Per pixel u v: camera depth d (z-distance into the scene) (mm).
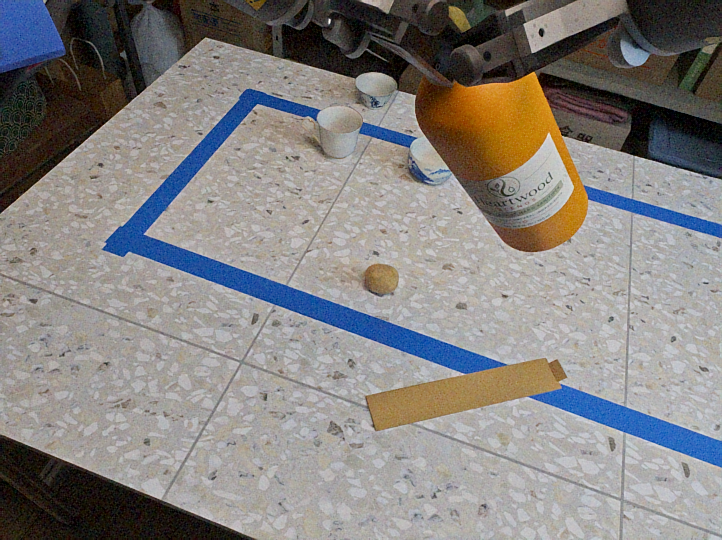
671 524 621
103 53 1964
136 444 620
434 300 793
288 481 610
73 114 1615
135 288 756
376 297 786
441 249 858
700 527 621
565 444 670
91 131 1671
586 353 759
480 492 623
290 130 1014
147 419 640
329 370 704
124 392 658
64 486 1284
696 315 822
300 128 1021
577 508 622
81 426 627
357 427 658
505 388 708
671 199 992
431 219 899
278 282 786
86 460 604
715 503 641
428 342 745
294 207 886
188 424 641
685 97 1628
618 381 735
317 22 312
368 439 650
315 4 301
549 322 787
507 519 607
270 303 761
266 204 885
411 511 602
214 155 949
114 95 1778
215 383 677
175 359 693
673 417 708
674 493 644
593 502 628
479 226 899
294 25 248
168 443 624
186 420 643
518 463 649
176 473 604
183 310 740
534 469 646
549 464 652
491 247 871
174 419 643
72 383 659
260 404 665
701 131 1884
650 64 1618
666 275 869
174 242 815
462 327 767
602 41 1620
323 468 623
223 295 762
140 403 651
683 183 1026
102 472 597
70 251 786
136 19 2084
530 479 638
